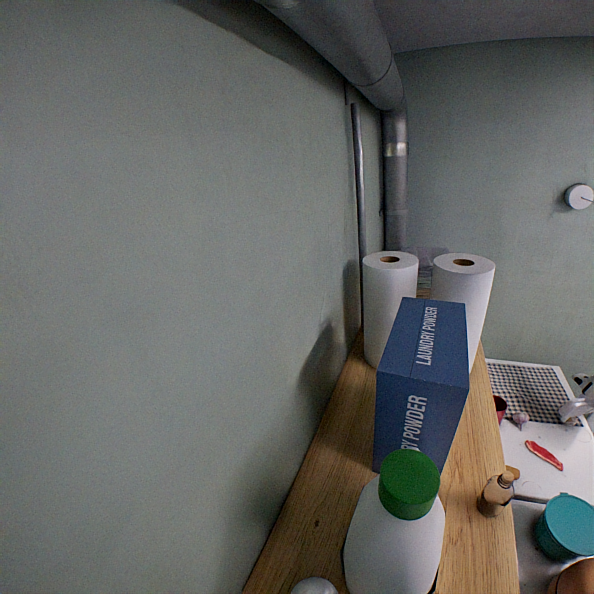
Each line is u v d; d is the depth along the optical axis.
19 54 0.088
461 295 0.503
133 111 0.147
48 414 0.119
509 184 0.972
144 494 0.174
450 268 0.508
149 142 0.161
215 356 0.244
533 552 0.538
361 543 0.210
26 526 0.103
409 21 0.661
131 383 0.166
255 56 0.250
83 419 0.137
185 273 0.204
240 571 0.299
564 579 0.415
